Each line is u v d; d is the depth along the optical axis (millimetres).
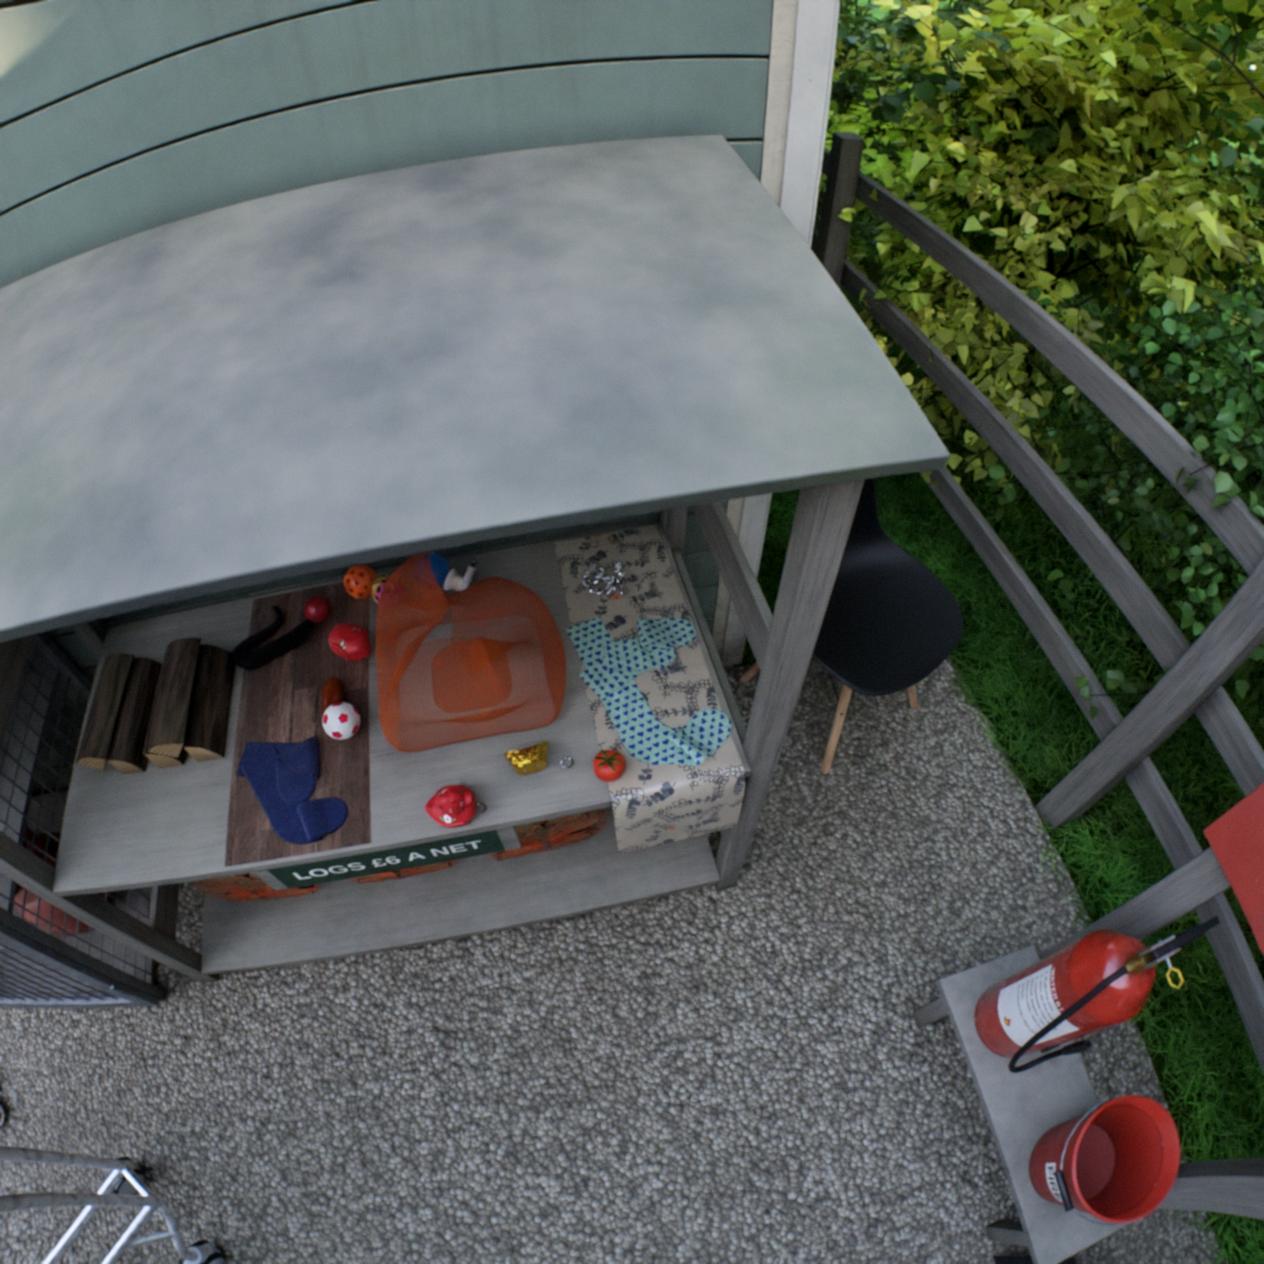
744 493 629
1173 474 1335
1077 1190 872
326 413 664
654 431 650
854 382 692
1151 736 1438
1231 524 1203
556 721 1322
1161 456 1358
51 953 1208
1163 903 984
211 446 644
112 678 1294
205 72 758
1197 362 1341
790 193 1111
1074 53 1388
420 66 849
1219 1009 1470
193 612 1512
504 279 778
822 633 1778
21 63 633
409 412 663
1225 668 1208
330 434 649
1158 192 1575
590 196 883
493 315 742
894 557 1912
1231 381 1316
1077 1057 1210
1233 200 1341
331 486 615
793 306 757
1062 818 1793
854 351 718
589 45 876
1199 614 2273
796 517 831
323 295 770
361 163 940
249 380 694
